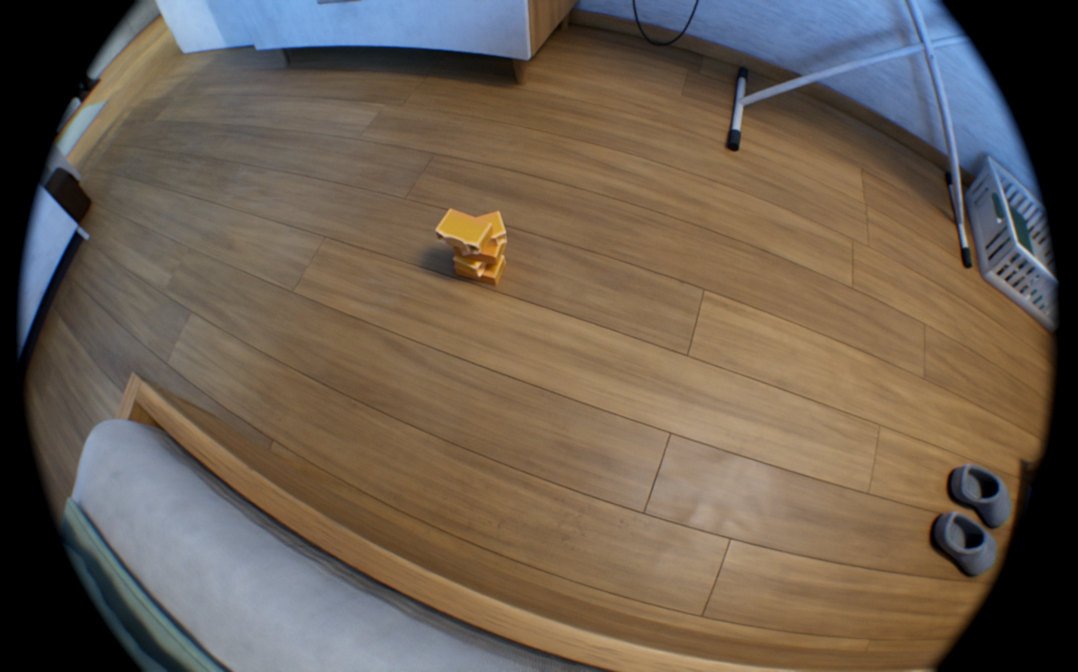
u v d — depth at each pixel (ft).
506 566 2.258
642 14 3.738
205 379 2.710
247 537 1.037
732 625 2.049
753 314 2.766
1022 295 2.567
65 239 3.032
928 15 2.105
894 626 1.865
